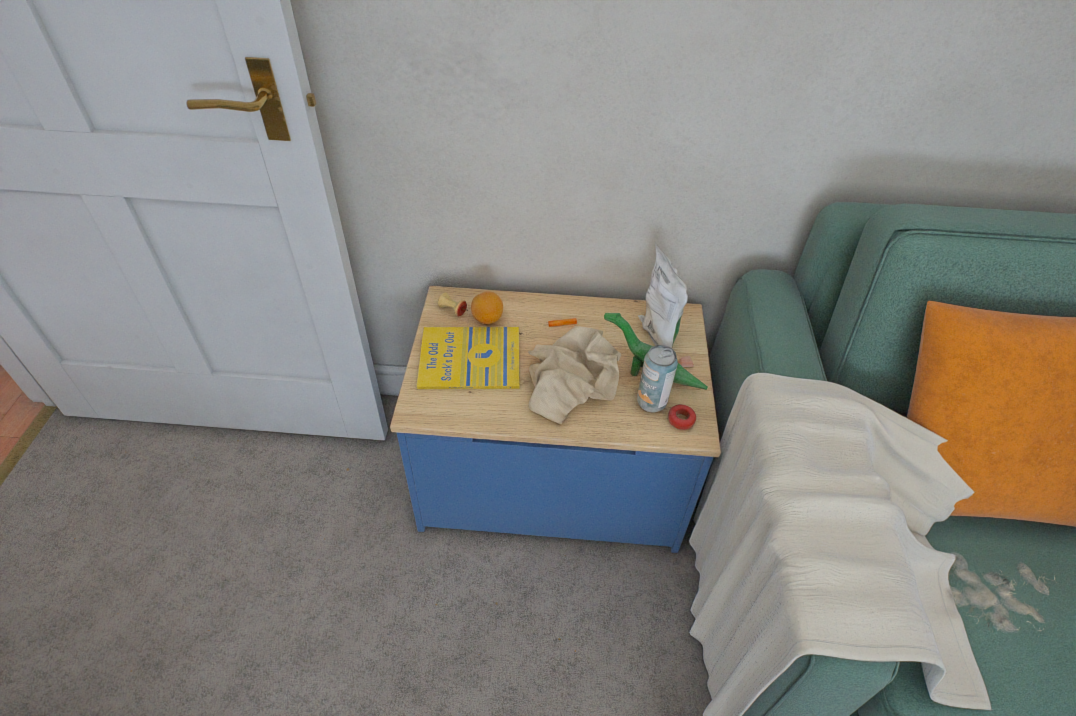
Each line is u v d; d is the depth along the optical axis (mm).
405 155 1451
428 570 1658
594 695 1472
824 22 1191
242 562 1663
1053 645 1118
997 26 1174
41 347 1729
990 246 1166
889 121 1312
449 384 1449
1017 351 1125
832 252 1376
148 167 1304
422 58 1295
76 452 1871
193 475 1829
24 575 1629
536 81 1310
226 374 1759
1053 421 1137
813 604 973
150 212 1401
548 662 1517
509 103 1347
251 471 1841
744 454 1260
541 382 1377
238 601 1597
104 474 1825
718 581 1308
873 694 1001
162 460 1859
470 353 1512
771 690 1110
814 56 1235
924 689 1082
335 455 1882
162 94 1205
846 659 954
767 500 1111
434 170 1472
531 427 1388
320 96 1368
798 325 1387
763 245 1547
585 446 1378
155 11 1100
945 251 1171
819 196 1443
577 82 1305
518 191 1494
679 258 1593
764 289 1461
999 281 1181
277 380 1751
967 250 1168
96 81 1197
